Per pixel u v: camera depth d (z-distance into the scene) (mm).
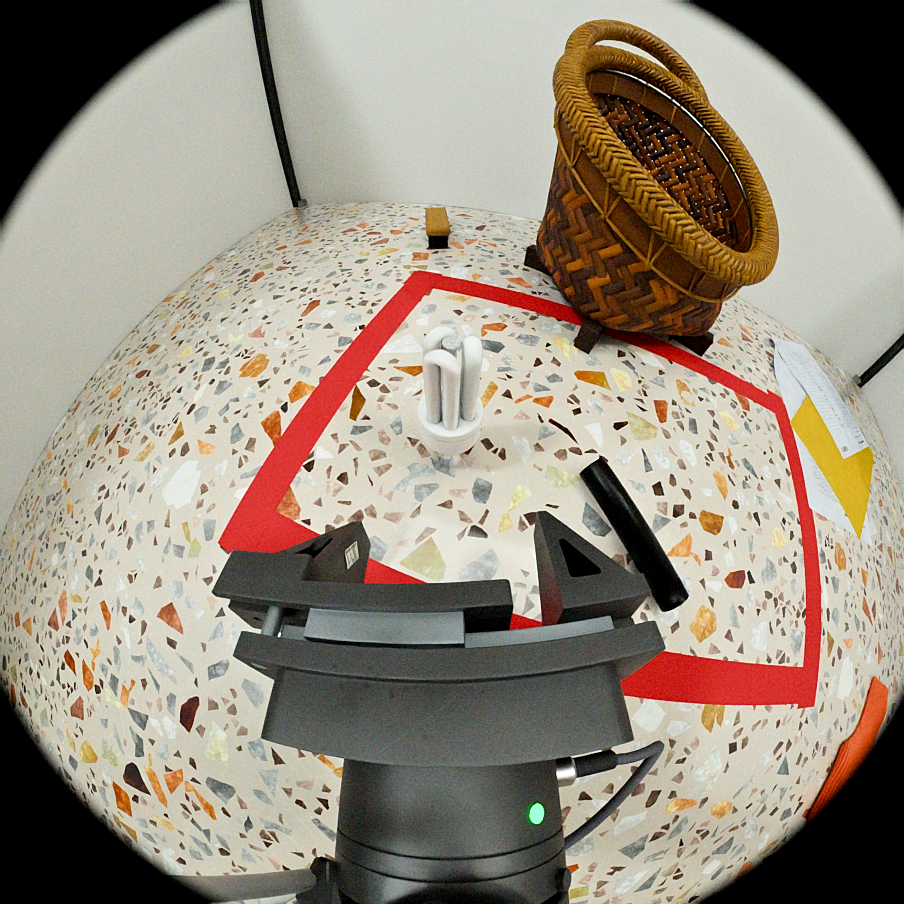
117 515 207
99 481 224
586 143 160
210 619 176
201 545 204
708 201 249
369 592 70
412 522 224
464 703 51
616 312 272
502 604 65
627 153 148
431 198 556
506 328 334
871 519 210
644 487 240
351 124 420
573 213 238
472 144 426
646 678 164
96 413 274
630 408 282
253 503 225
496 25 202
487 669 53
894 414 267
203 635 169
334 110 390
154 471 235
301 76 310
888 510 213
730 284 190
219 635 171
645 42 116
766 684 144
